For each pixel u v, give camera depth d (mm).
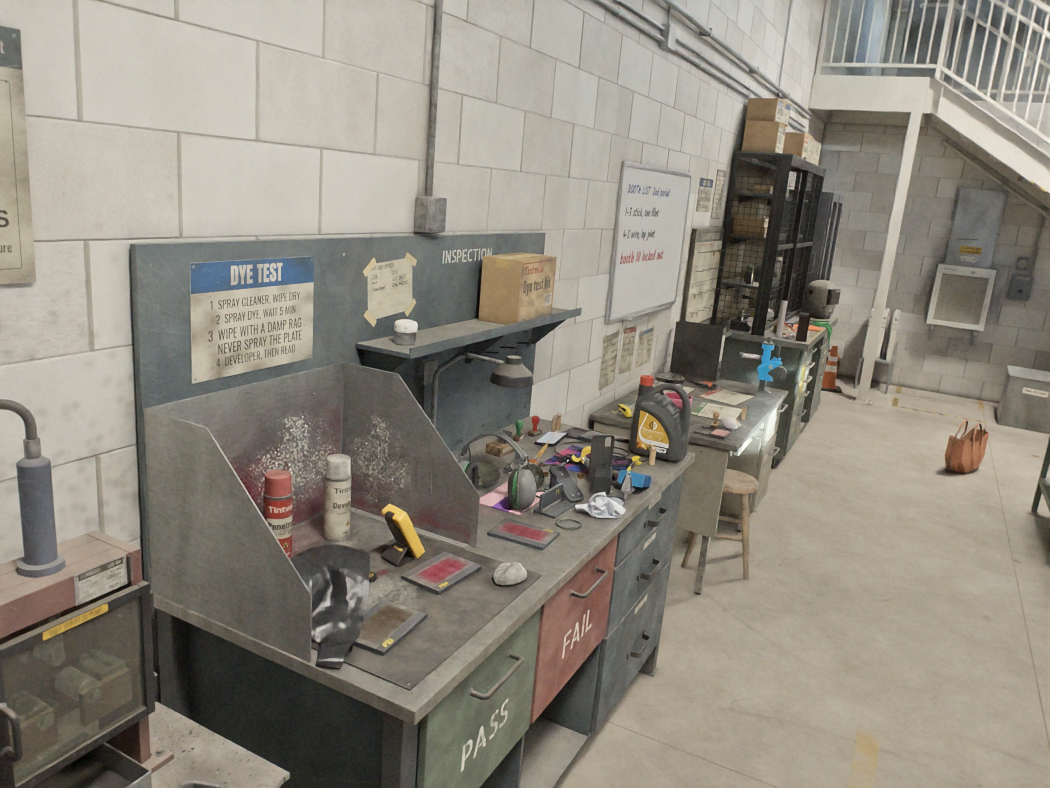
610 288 3707
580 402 3671
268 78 1695
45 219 1328
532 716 1921
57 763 1147
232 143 1644
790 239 5890
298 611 1442
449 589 1751
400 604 1672
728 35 4690
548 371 3286
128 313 1503
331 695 1517
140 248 1471
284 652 1478
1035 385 7141
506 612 1684
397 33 2042
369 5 1929
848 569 4086
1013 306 8019
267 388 1829
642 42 3524
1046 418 7143
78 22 1314
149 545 1615
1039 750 2773
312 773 1587
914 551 4374
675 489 2761
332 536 1930
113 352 1490
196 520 1530
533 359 3077
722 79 4661
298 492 1994
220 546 1511
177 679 1684
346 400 2079
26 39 1246
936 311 8115
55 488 1435
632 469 2630
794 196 5910
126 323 1503
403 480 2038
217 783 1257
